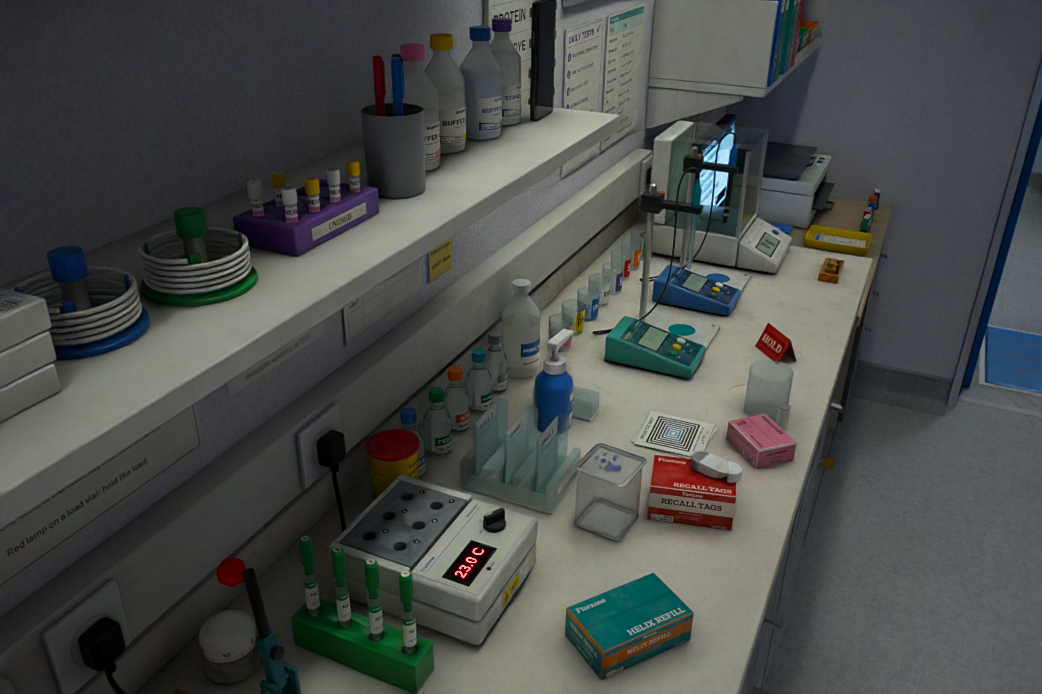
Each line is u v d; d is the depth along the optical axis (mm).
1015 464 2978
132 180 862
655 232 2158
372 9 1157
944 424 3197
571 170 1919
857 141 3067
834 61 2993
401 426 1432
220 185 972
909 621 2335
